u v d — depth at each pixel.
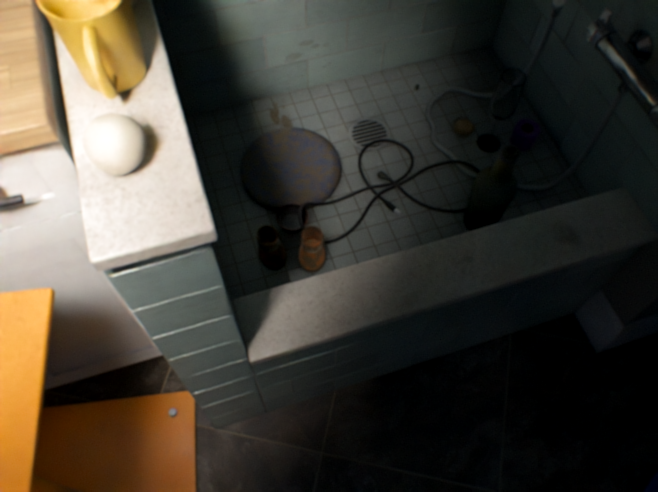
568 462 1.359
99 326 1.161
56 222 0.841
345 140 1.418
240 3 1.224
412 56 1.522
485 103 1.484
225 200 1.328
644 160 1.152
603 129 1.171
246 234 1.286
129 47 0.686
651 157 1.132
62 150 0.729
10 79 0.684
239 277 1.236
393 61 1.515
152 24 0.790
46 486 1.036
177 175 0.672
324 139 1.386
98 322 1.146
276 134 1.386
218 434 1.374
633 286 1.304
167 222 0.642
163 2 1.166
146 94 0.730
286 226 1.292
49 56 0.786
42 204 0.800
